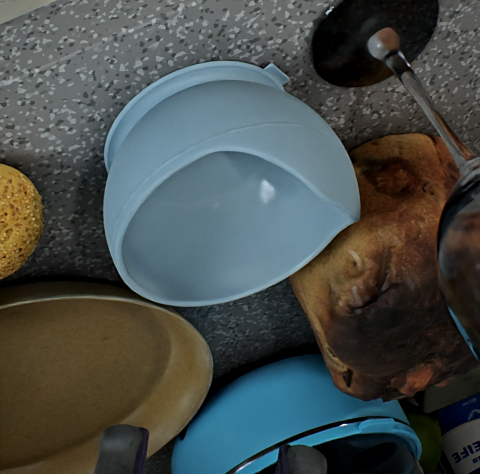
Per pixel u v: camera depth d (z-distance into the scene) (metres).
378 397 0.557
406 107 0.524
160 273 0.479
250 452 0.598
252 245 0.501
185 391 0.619
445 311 0.496
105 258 0.528
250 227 0.504
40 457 0.645
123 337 0.575
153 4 0.431
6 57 0.431
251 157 0.494
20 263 0.458
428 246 0.485
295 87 0.484
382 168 0.514
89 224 0.504
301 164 0.403
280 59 0.467
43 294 0.488
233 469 0.598
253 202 0.506
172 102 0.431
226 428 0.615
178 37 0.436
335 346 0.514
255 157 0.495
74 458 0.651
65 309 0.537
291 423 0.601
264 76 0.467
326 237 0.476
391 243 0.488
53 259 0.514
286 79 0.474
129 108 0.452
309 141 0.412
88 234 0.509
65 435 0.635
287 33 0.456
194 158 0.401
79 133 0.456
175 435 0.633
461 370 0.556
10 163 0.455
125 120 0.456
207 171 0.490
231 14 0.437
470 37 0.502
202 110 0.415
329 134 0.429
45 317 0.536
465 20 0.492
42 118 0.442
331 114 0.508
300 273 0.513
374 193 0.505
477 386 0.742
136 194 0.409
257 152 0.399
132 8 0.432
